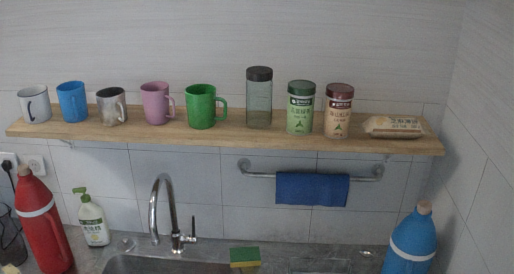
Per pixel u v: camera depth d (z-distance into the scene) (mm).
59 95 1012
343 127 981
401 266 989
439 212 1117
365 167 1226
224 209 1338
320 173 1182
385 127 971
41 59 1117
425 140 995
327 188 1174
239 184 1285
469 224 917
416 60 1055
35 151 1279
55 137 1009
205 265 1305
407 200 1278
